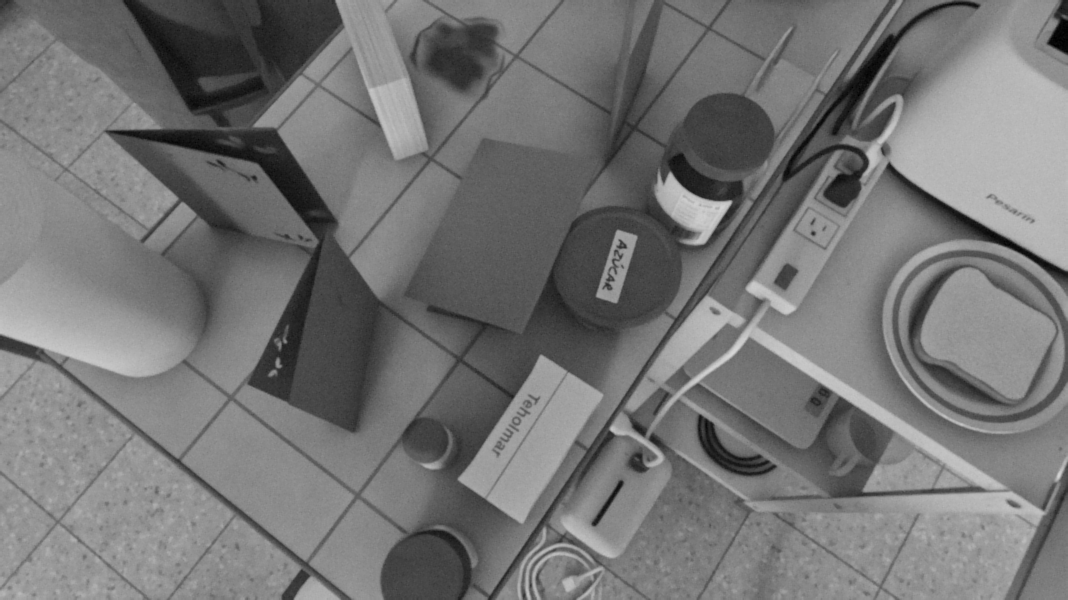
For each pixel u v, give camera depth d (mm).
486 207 648
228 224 665
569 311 606
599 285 603
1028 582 731
